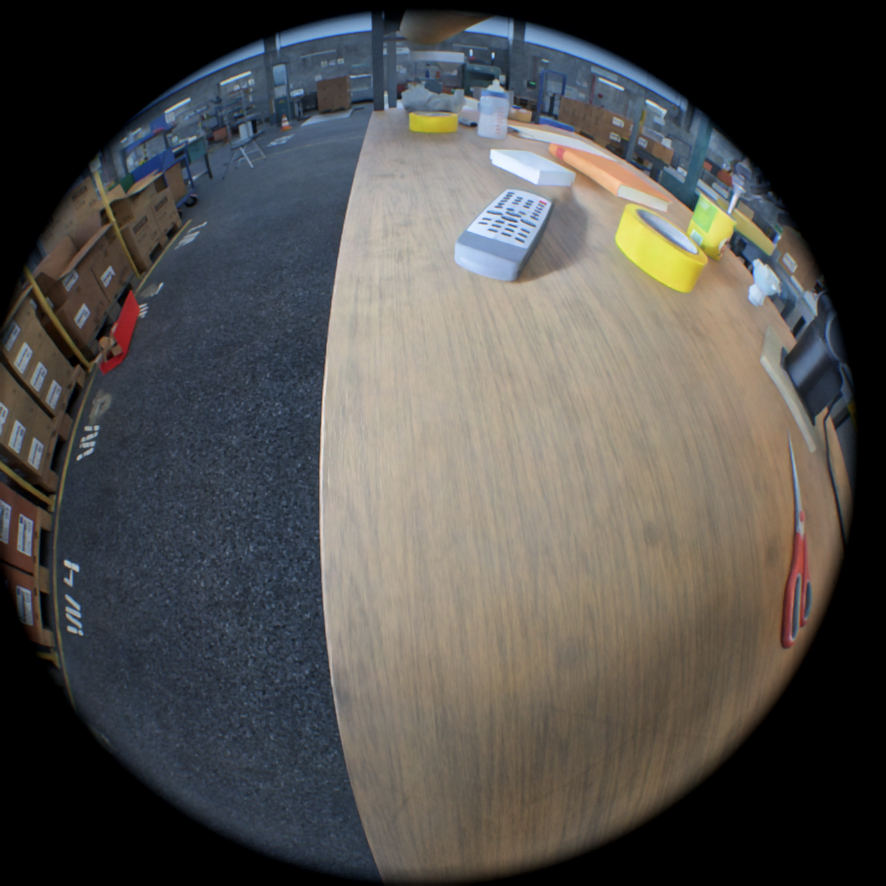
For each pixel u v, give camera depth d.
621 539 0.154
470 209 0.290
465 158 0.389
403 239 0.259
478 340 0.206
